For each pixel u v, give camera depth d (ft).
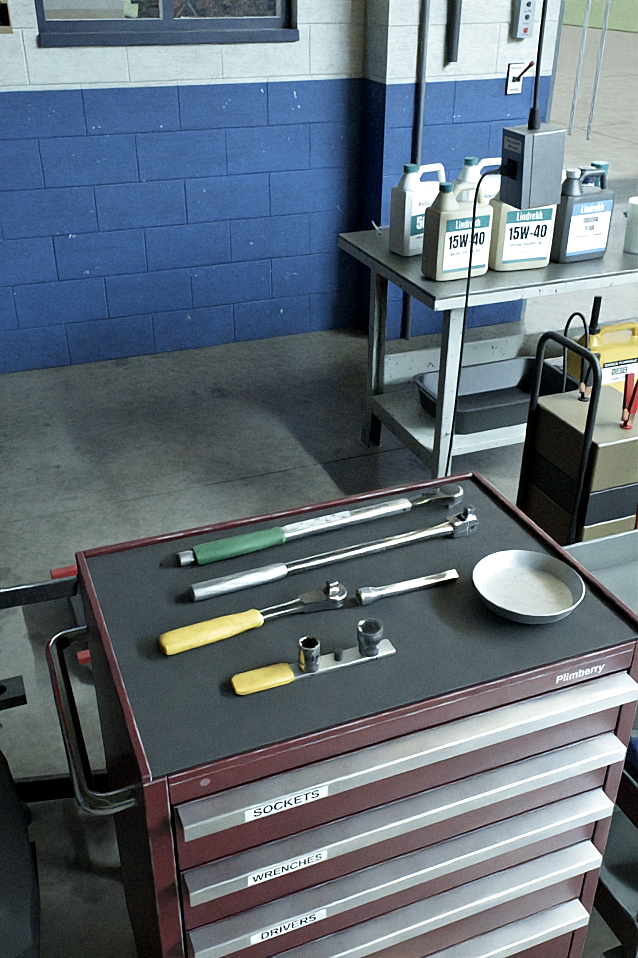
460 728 3.747
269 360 14.630
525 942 4.607
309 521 4.618
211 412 12.975
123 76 12.804
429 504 4.795
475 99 14.008
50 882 6.465
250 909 3.842
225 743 3.437
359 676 3.755
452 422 9.166
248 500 10.905
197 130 13.496
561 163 7.996
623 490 7.869
